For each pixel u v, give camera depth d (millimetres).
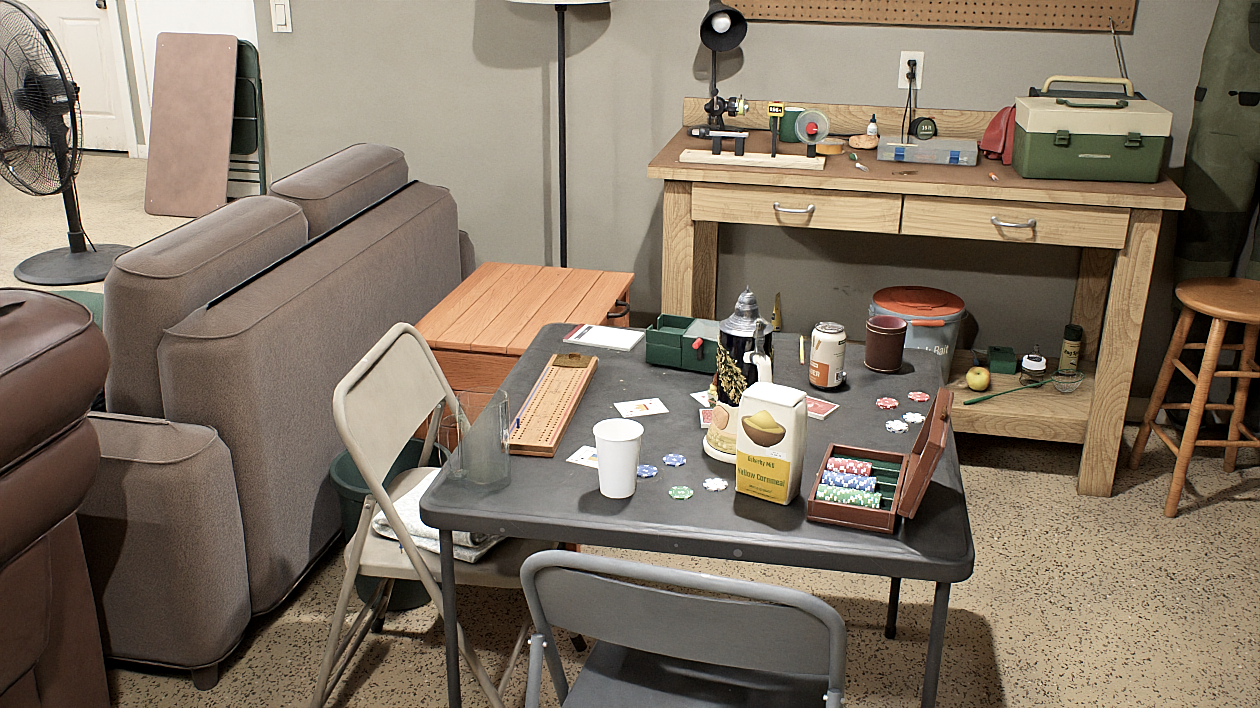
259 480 2484
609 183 3919
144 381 2431
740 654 1586
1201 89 3336
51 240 5606
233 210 2738
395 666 2588
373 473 2045
